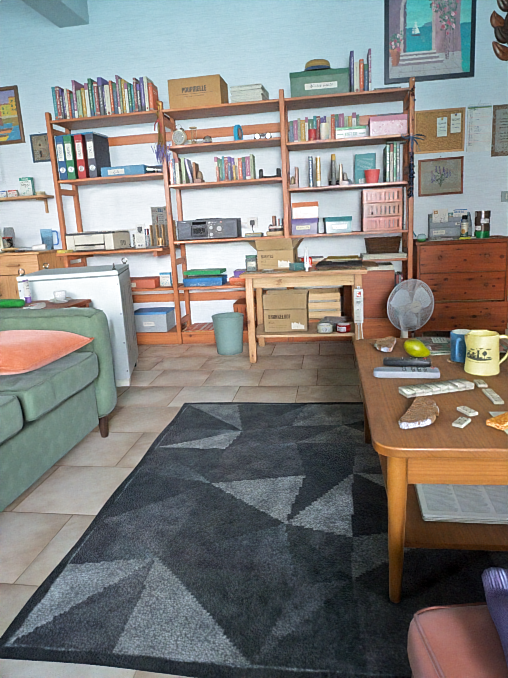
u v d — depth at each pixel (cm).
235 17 365.6
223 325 347.6
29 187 406.2
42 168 412.3
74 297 280.8
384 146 371.2
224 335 349.7
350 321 371.4
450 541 115.9
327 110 371.2
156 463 195.4
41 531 154.9
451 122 360.0
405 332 339.5
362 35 356.4
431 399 125.1
